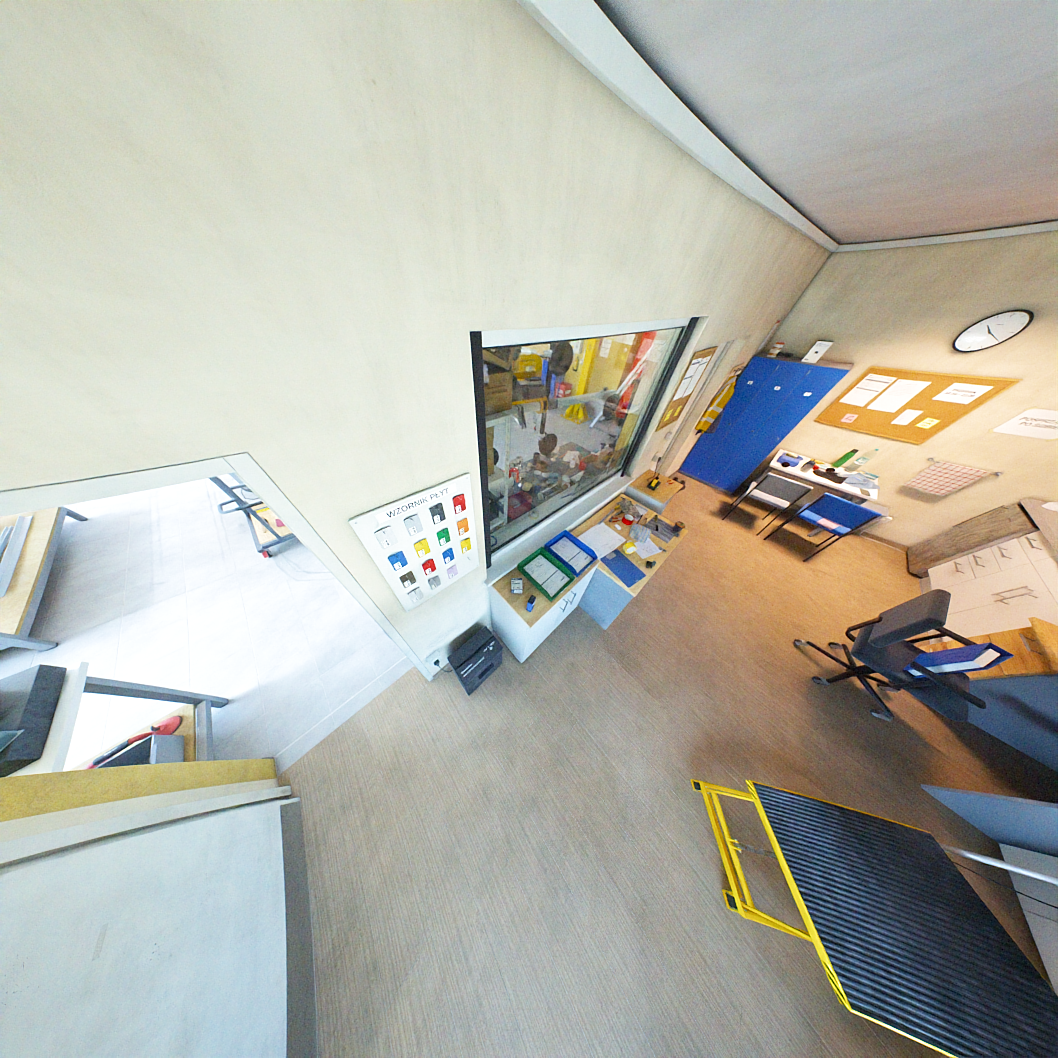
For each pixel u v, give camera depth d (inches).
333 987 48.51
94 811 37.60
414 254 21.24
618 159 28.93
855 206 65.69
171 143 14.00
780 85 28.62
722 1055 48.27
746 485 170.70
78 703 46.93
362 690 75.45
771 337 136.36
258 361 18.80
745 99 30.32
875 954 41.24
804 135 36.74
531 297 30.13
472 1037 46.72
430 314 24.10
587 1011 48.64
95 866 32.95
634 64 24.83
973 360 108.00
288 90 15.13
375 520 31.76
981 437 113.50
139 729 68.63
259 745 66.81
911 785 73.62
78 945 30.48
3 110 12.28
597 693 79.37
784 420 132.32
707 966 52.43
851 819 49.46
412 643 57.12
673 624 97.84
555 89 22.46
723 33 23.56
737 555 127.00
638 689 81.19
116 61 12.86
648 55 25.57
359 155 17.35
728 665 89.14
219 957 38.74
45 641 79.23
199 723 64.07
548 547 73.52
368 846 57.20
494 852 57.57
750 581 116.05
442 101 18.64
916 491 128.48
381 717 71.44
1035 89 32.67
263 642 82.85
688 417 134.57
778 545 134.59
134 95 13.24
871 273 113.05
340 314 20.18
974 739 83.01
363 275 19.92
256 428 20.57
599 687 80.56
